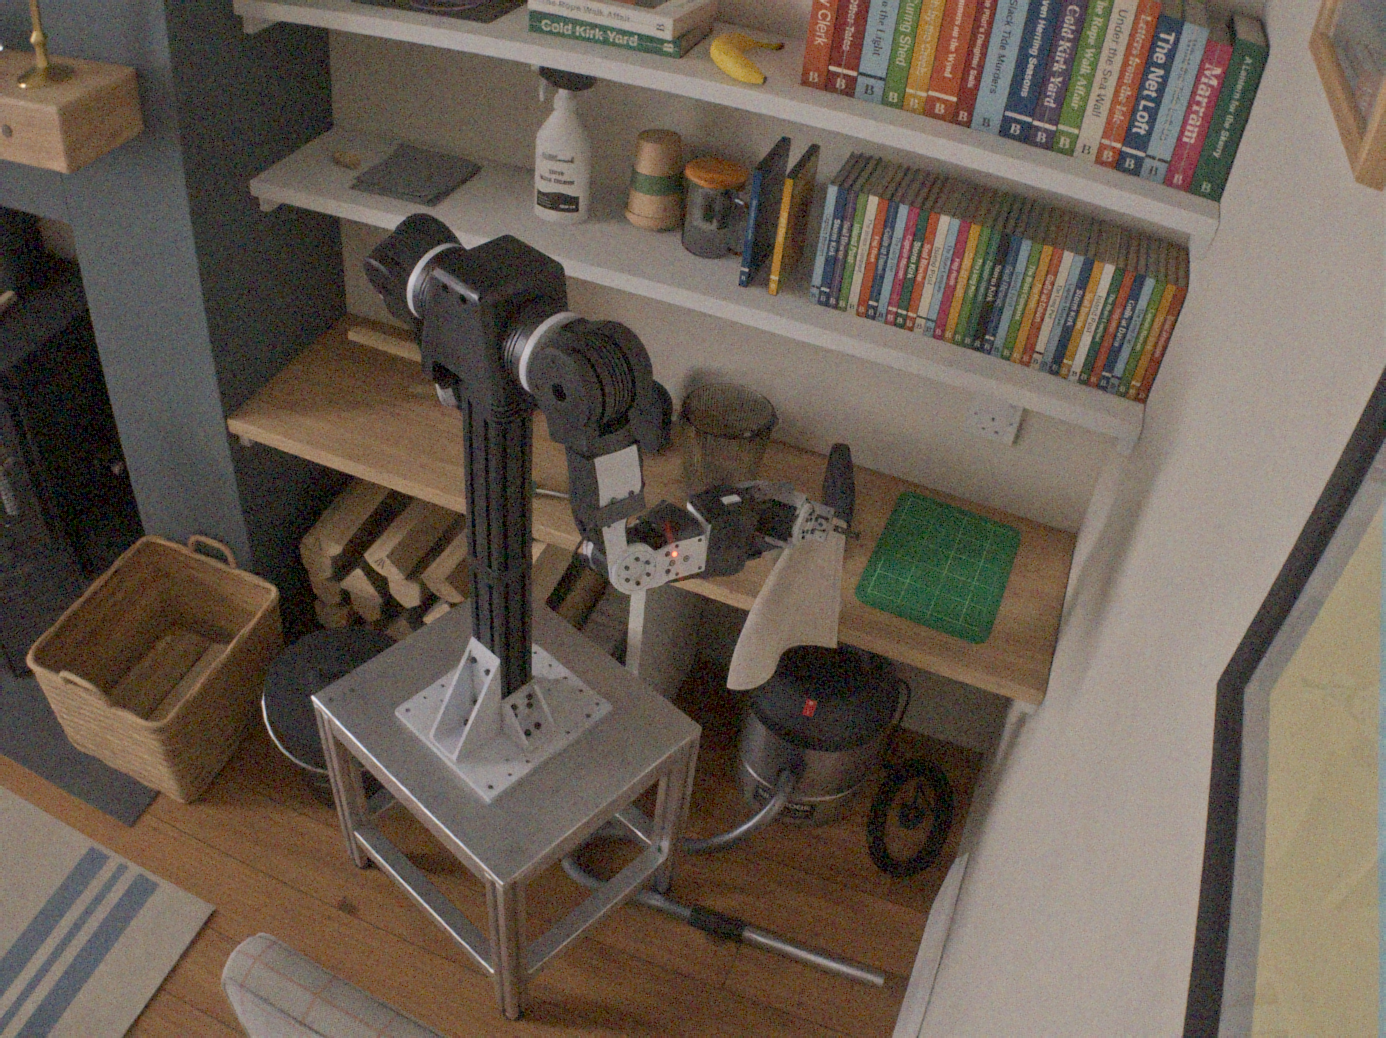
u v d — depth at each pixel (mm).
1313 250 829
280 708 1997
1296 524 692
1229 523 880
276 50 1787
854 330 1649
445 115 1933
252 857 2048
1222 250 1272
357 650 2109
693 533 1342
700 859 2157
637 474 1281
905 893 2137
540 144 1728
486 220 1793
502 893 1574
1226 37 1296
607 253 1745
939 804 2290
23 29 1617
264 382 2089
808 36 1447
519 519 1498
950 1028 1430
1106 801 1010
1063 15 1311
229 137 1757
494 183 1891
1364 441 543
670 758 1771
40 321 2187
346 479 2503
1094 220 1647
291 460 2264
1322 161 862
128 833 2045
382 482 1952
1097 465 1896
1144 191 1369
